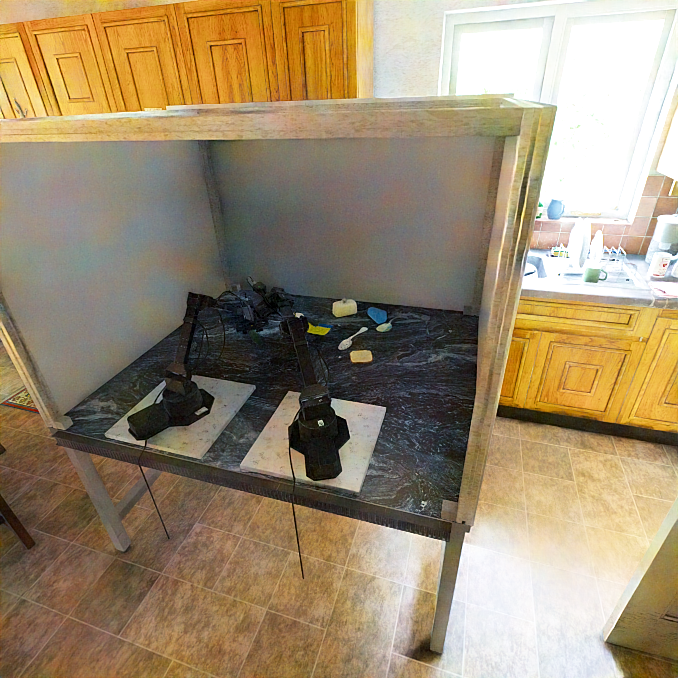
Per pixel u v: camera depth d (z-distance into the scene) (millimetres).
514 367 2323
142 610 1667
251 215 2263
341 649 1525
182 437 1400
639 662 1459
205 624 1614
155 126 804
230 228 2342
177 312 2110
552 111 608
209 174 2173
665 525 1208
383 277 2213
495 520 1962
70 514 2073
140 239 1814
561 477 2165
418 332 1998
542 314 2134
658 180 2216
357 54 2074
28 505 2129
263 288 1781
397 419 1467
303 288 2396
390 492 1199
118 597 1714
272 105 1726
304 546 1881
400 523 1131
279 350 1899
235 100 2352
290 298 1667
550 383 2304
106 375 1723
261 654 1520
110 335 1719
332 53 2091
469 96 1508
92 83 2567
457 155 1821
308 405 1306
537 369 2285
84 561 1856
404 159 1893
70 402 1574
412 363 1770
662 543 1213
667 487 2089
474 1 2091
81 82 2586
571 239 2258
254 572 1785
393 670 1464
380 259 2168
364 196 2030
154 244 1898
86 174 1526
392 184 1963
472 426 933
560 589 1681
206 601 1688
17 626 1631
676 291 1949
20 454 2446
